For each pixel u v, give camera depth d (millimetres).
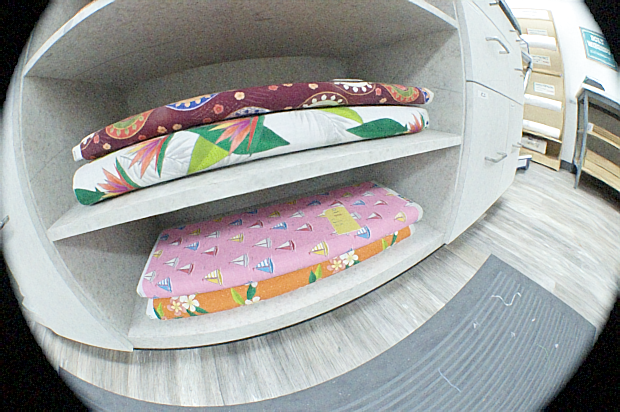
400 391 189
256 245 318
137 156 154
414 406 150
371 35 367
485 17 247
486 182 433
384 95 260
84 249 154
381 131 277
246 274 269
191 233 353
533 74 1008
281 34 340
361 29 332
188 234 349
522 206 629
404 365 240
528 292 259
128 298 230
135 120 153
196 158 182
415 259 395
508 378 100
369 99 256
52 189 97
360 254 358
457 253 503
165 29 178
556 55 586
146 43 189
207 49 330
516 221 551
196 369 233
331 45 453
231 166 225
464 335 255
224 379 228
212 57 395
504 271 364
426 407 139
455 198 383
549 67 757
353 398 195
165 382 172
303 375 255
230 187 184
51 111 81
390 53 433
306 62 566
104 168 136
